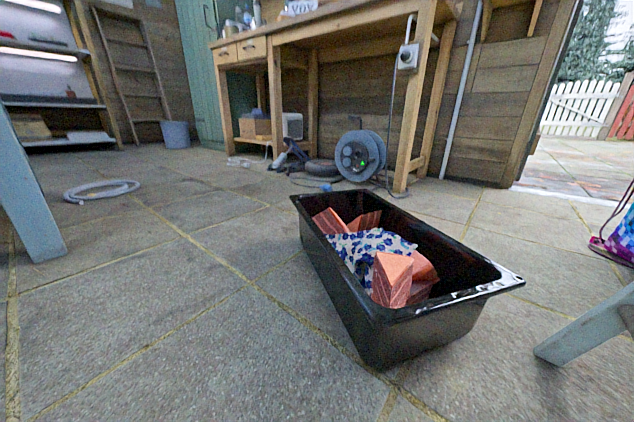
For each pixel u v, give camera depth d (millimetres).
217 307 474
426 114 1442
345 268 360
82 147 2450
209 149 2504
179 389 332
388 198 1122
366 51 1527
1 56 1927
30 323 430
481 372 362
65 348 386
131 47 2541
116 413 304
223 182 1326
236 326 432
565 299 513
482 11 1156
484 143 1301
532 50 1088
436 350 395
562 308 488
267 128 2075
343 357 380
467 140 1347
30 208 563
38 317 443
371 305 291
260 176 1470
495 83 1201
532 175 1624
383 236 517
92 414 303
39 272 564
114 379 343
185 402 317
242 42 1573
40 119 2016
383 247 489
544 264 635
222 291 517
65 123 2305
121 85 2555
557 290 539
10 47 1788
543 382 350
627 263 633
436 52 1320
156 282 540
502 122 1227
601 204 1093
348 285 328
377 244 498
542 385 346
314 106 1881
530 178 1544
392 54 1467
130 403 315
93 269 580
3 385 333
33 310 459
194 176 1434
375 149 1160
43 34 2062
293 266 606
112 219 847
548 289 542
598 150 3046
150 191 1151
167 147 2525
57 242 614
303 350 390
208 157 2056
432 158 1492
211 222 838
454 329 371
